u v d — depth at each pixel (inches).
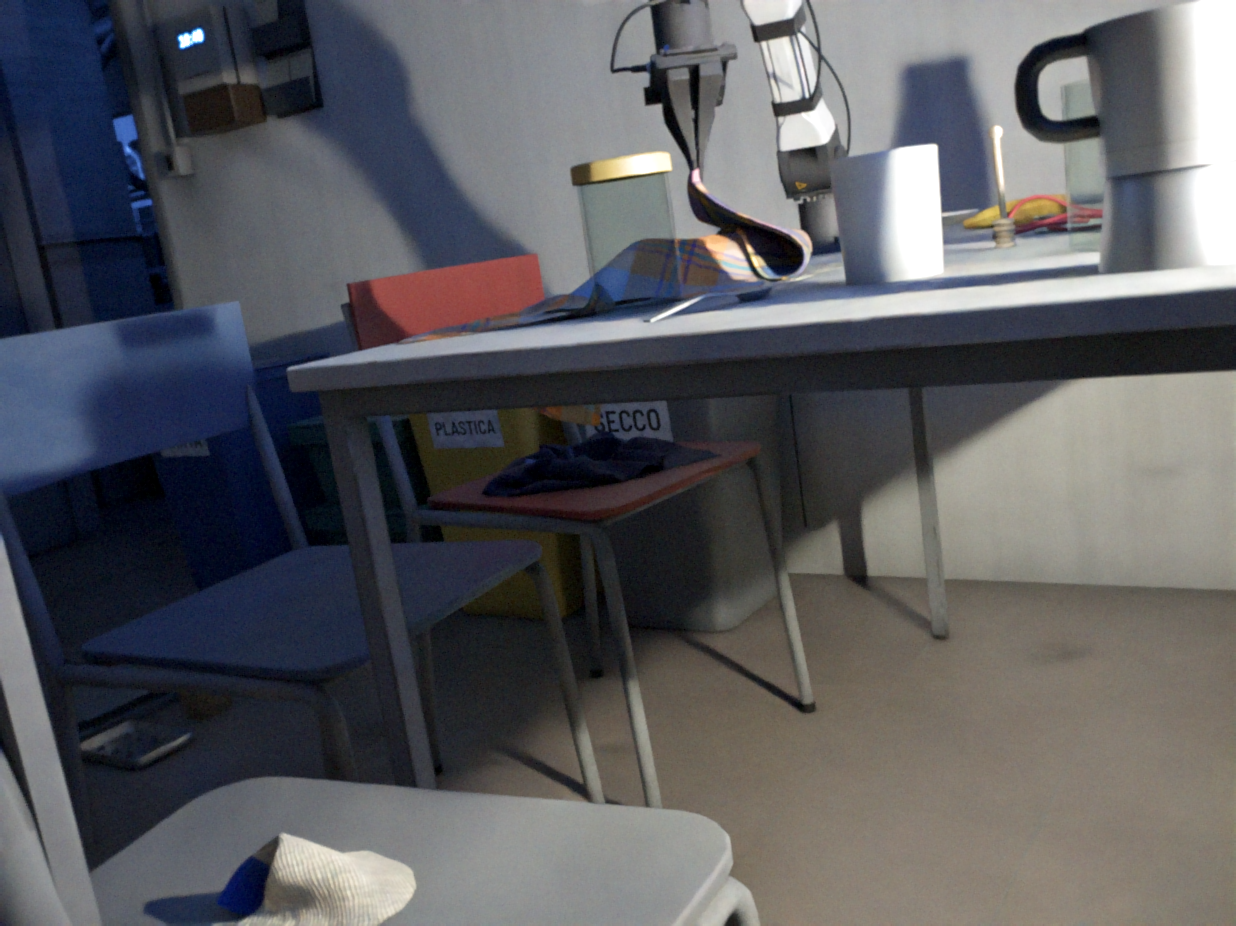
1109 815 59.04
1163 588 88.50
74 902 11.06
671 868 26.29
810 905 55.23
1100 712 70.17
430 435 102.83
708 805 66.05
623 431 91.72
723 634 92.65
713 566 91.52
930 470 82.54
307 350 132.16
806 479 102.64
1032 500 92.49
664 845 27.31
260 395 121.25
